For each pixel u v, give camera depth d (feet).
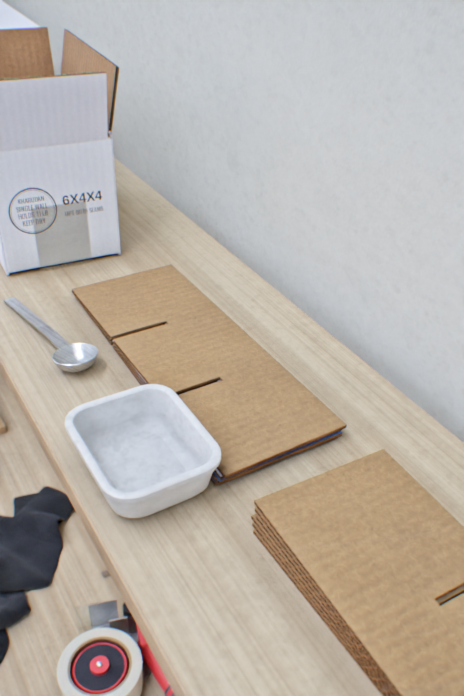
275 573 1.186
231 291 1.937
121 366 1.636
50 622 3.125
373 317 1.896
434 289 1.658
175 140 2.608
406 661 1.003
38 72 2.124
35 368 1.614
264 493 1.332
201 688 1.018
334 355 1.711
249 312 1.853
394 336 1.843
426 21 1.437
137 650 2.848
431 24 1.429
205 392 1.509
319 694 1.018
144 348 1.631
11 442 4.043
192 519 1.273
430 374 1.765
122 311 1.756
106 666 2.777
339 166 1.824
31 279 1.940
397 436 1.481
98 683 2.739
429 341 1.730
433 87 1.474
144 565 1.187
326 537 1.179
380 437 1.476
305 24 1.768
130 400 1.412
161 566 1.187
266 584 1.167
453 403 1.723
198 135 2.440
